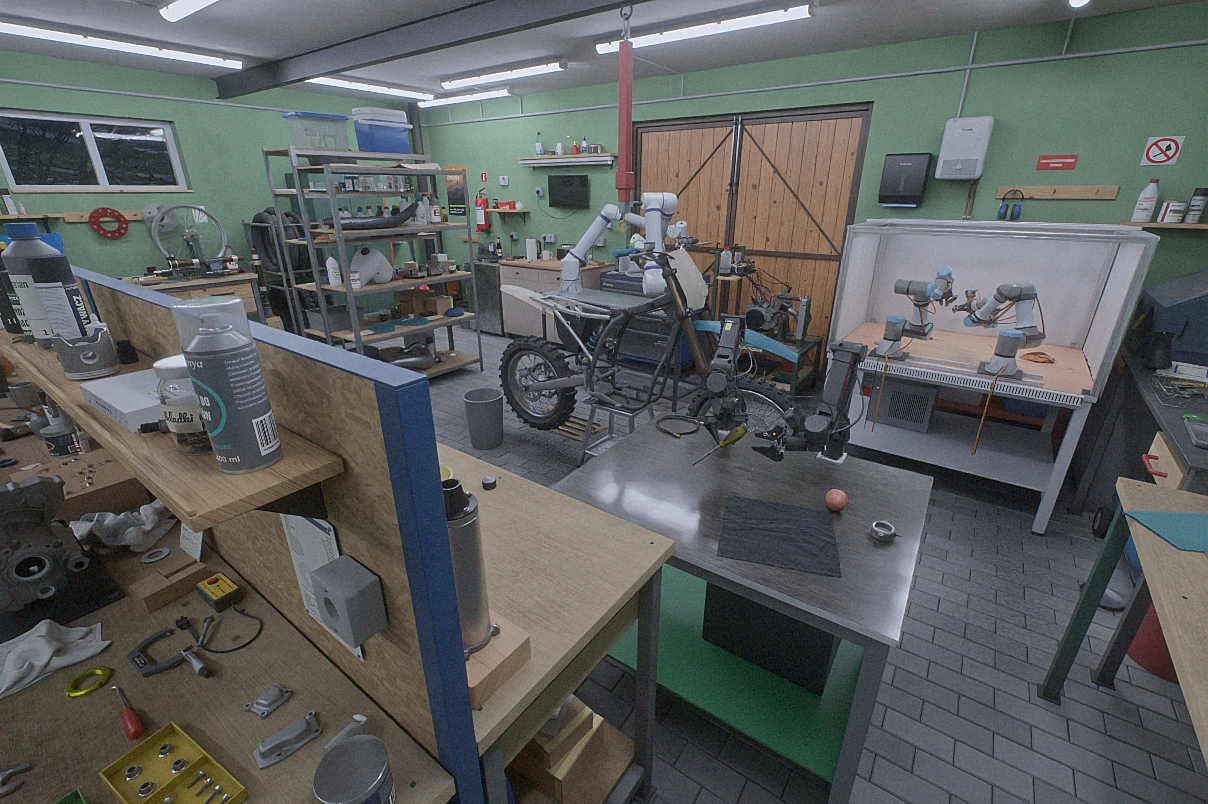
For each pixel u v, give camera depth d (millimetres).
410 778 747
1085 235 2234
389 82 5077
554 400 4401
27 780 745
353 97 5899
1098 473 2798
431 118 6672
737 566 1281
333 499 718
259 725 821
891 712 1773
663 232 4228
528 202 6147
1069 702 1807
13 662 892
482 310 6293
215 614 1036
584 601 1041
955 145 3524
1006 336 2536
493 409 3468
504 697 844
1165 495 1474
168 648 960
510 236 6373
